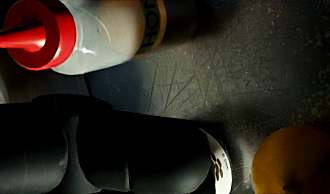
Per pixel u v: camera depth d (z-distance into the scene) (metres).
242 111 0.591
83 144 0.122
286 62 0.571
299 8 0.562
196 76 0.603
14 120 0.116
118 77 0.633
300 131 0.518
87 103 0.125
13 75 0.569
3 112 0.117
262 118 0.586
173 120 0.124
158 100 0.620
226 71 0.592
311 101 0.568
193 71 0.604
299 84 0.570
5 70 0.563
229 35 0.587
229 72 0.591
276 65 0.575
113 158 0.121
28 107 0.120
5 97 0.559
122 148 0.121
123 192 0.137
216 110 0.600
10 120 0.116
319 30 0.558
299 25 0.563
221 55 0.592
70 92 0.623
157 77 0.618
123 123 0.122
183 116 0.613
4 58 0.565
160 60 0.614
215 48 0.593
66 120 0.120
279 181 0.494
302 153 0.500
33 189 0.119
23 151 0.115
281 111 0.578
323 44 0.558
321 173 0.497
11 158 0.114
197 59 0.601
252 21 0.578
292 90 0.573
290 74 0.571
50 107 0.122
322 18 0.556
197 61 0.601
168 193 0.123
